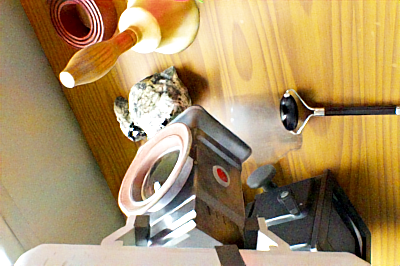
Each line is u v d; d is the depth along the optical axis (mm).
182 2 358
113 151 532
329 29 332
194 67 406
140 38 335
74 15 421
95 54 278
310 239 330
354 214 412
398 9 303
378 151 378
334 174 412
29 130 483
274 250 216
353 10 316
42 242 496
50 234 509
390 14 307
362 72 341
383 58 328
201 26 377
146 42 343
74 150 553
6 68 456
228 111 420
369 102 354
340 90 358
